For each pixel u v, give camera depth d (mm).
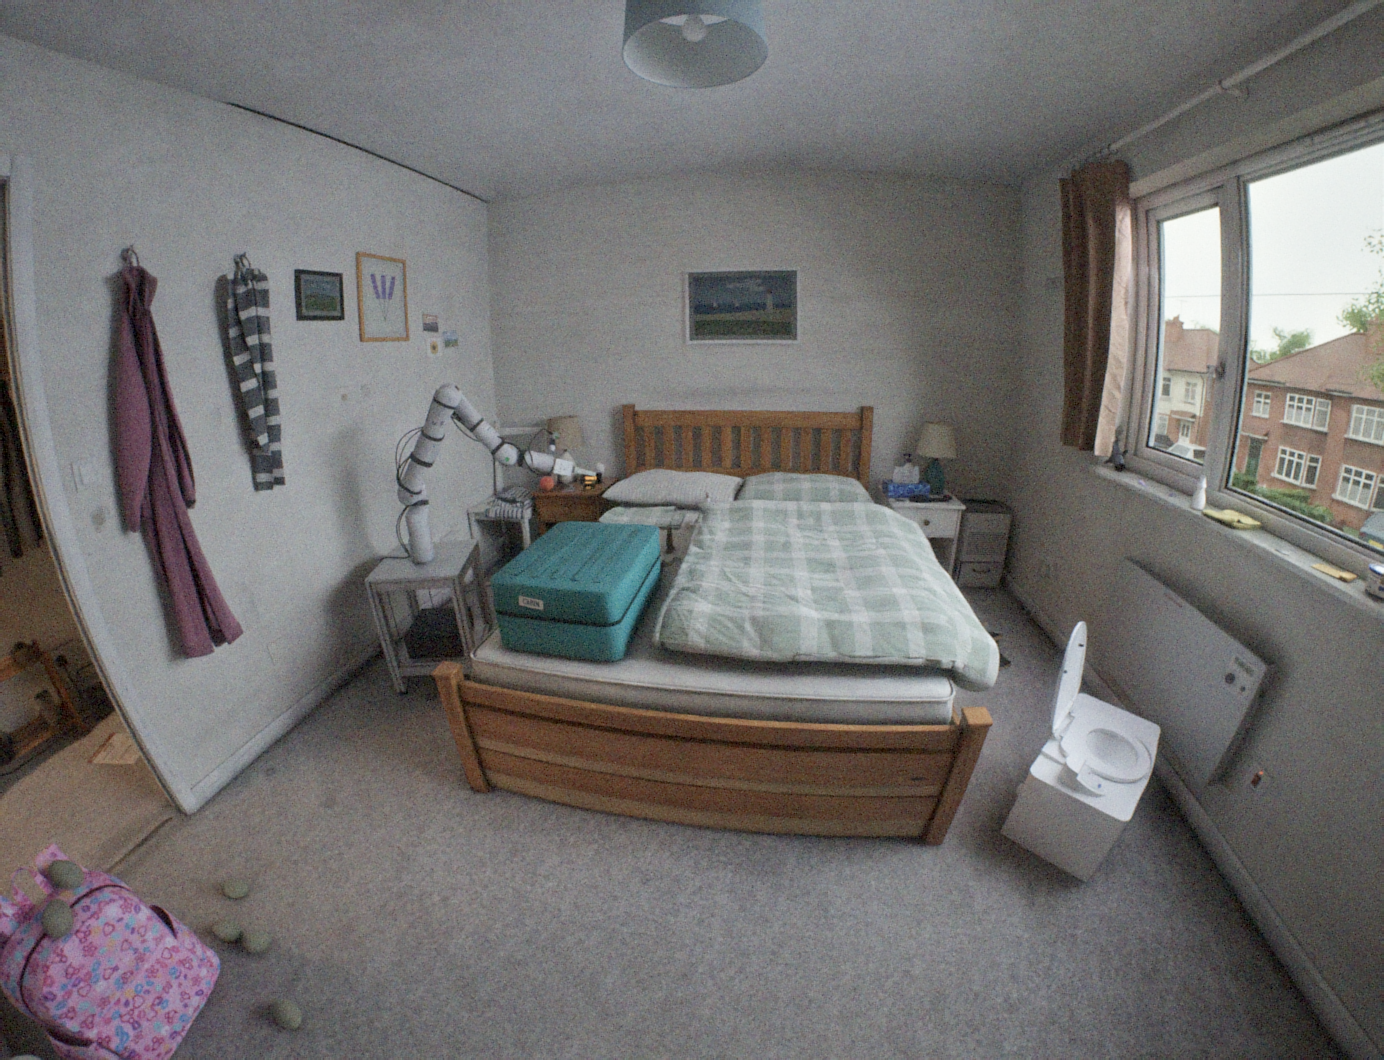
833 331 2671
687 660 1289
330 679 1798
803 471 2876
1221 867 732
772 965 867
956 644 1158
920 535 1894
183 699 1112
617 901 1053
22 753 864
